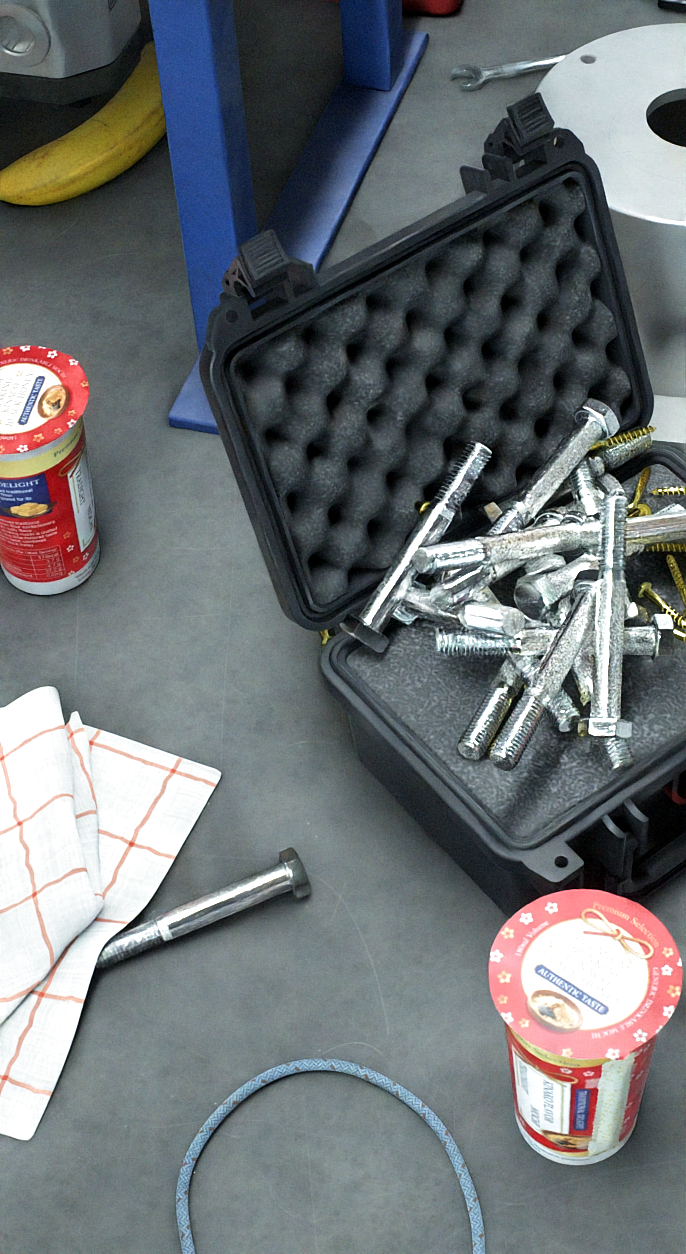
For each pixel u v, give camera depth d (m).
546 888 0.859
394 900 0.916
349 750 0.969
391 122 1.265
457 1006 0.881
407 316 0.904
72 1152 0.847
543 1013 0.754
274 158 1.248
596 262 0.933
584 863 0.886
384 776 0.939
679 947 0.893
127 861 0.934
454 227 0.888
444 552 0.848
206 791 0.956
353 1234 0.818
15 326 1.166
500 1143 0.840
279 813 0.949
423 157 1.241
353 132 1.248
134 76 1.256
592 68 1.086
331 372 0.875
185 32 0.954
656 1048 0.863
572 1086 0.771
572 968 0.765
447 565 0.850
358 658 0.912
